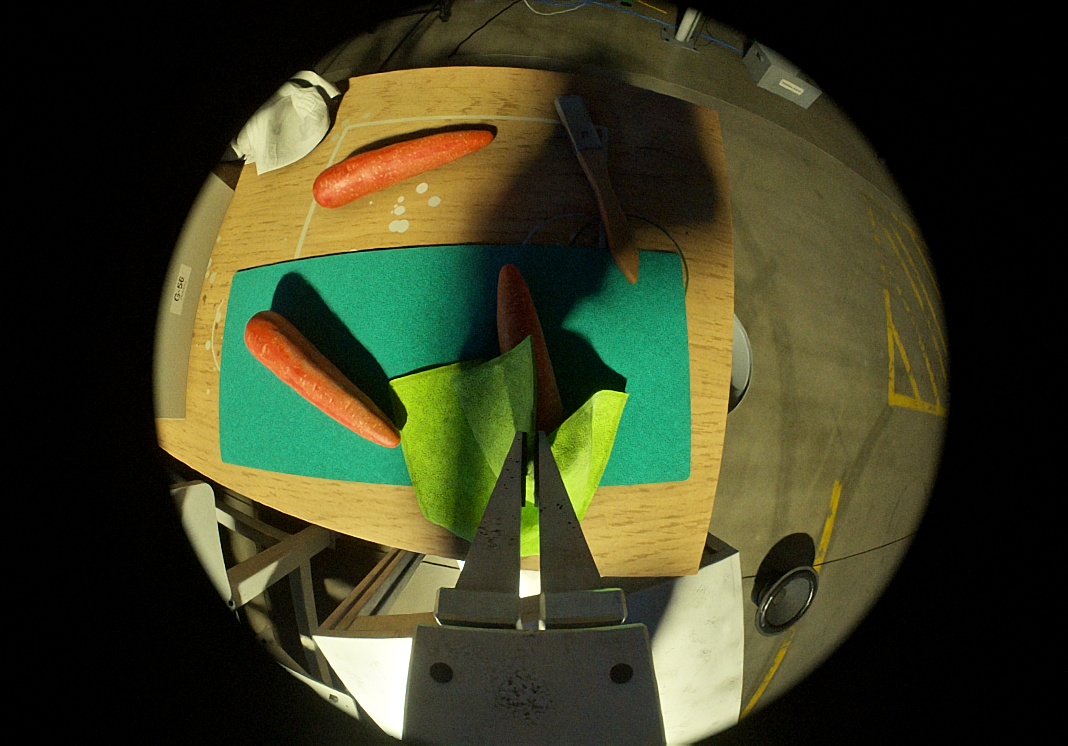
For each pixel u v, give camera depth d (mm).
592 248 264
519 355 198
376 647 247
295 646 882
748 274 1147
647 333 261
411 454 239
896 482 1145
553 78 283
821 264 1189
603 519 250
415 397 242
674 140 285
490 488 241
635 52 1236
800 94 1215
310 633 681
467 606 93
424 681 63
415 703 56
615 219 256
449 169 265
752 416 1101
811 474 1103
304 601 693
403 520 239
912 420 1184
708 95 1238
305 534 790
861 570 1092
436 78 275
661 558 250
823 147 1288
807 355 1141
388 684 242
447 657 70
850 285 1198
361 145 262
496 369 215
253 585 479
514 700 61
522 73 282
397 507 239
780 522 1078
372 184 235
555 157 273
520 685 65
